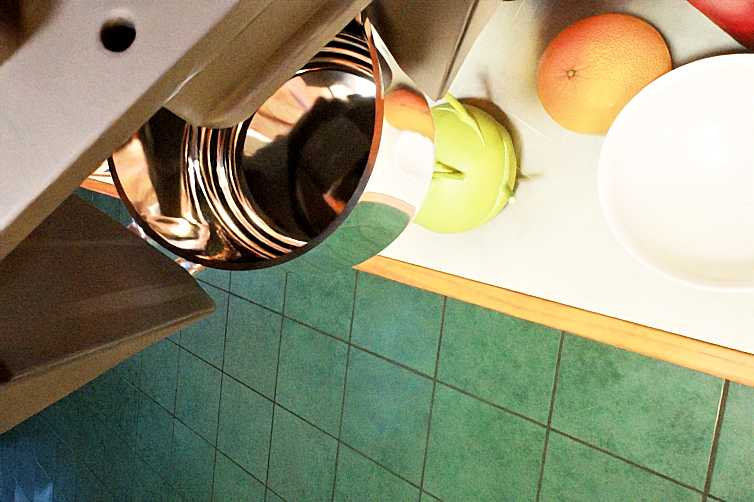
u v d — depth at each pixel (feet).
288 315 6.591
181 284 0.410
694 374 3.786
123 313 0.315
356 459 5.878
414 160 0.463
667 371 3.896
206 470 7.786
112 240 0.373
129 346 0.313
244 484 7.198
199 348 7.879
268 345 6.845
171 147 0.525
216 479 7.623
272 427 6.815
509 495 4.708
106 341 0.282
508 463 4.711
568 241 1.404
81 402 10.638
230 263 0.397
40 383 0.243
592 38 1.136
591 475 4.251
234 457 7.340
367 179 0.359
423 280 1.703
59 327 0.261
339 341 6.033
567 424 4.371
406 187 0.465
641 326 1.294
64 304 0.277
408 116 0.437
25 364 0.226
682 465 3.839
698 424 3.772
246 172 0.629
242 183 0.629
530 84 1.467
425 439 5.282
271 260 0.389
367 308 5.758
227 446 7.443
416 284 1.721
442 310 5.142
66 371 0.259
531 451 4.573
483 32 1.559
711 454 3.727
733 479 3.641
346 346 5.963
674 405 3.869
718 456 3.696
